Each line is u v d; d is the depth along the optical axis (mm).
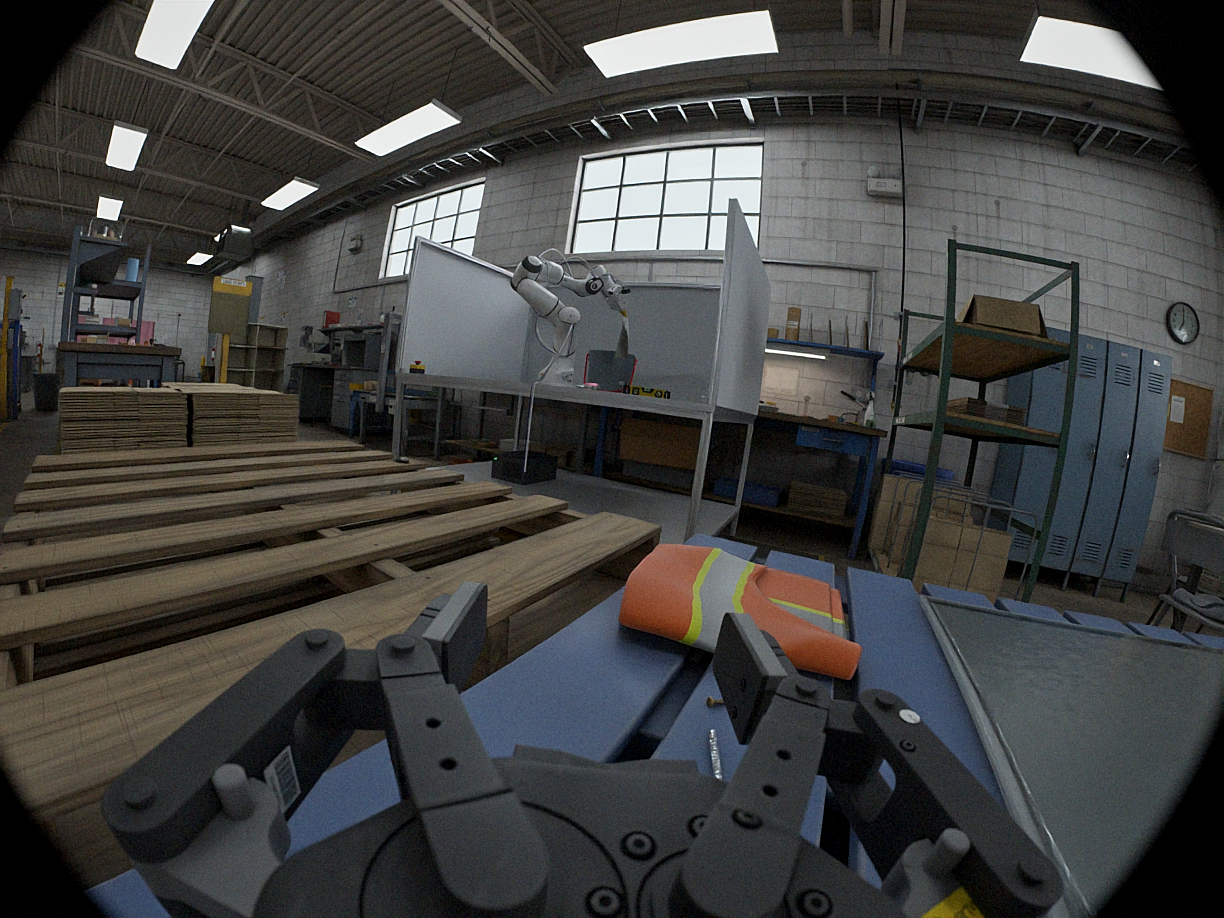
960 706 320
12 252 5028
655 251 3928
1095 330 2172
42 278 5951
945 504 2271
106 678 198
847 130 2962
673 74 3633
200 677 245
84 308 7222
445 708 63
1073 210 2117
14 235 4945
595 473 3552
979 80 2078
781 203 3339
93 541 367
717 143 3600
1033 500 2229
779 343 3253
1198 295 1603
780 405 3525
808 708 78
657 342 3108
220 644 291
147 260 2338
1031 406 2206
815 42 2925
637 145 3906
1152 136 1400
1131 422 1811
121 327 2305
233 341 5461
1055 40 1306
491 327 3193
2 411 2654
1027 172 2264
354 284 6251
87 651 335
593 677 372
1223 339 1512
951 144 2549
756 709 93
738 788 52
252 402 1353
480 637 124
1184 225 1570
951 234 2690
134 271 2530
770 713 76
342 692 76
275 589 623
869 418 2925
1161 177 1602
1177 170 1495
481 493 1002
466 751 54
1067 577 2104
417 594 476
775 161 3309
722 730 310
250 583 410
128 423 954
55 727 138
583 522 873
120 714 177
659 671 392
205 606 511
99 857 138
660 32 2502
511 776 57
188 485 669
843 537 3229
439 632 95
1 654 166
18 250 5133
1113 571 1902
